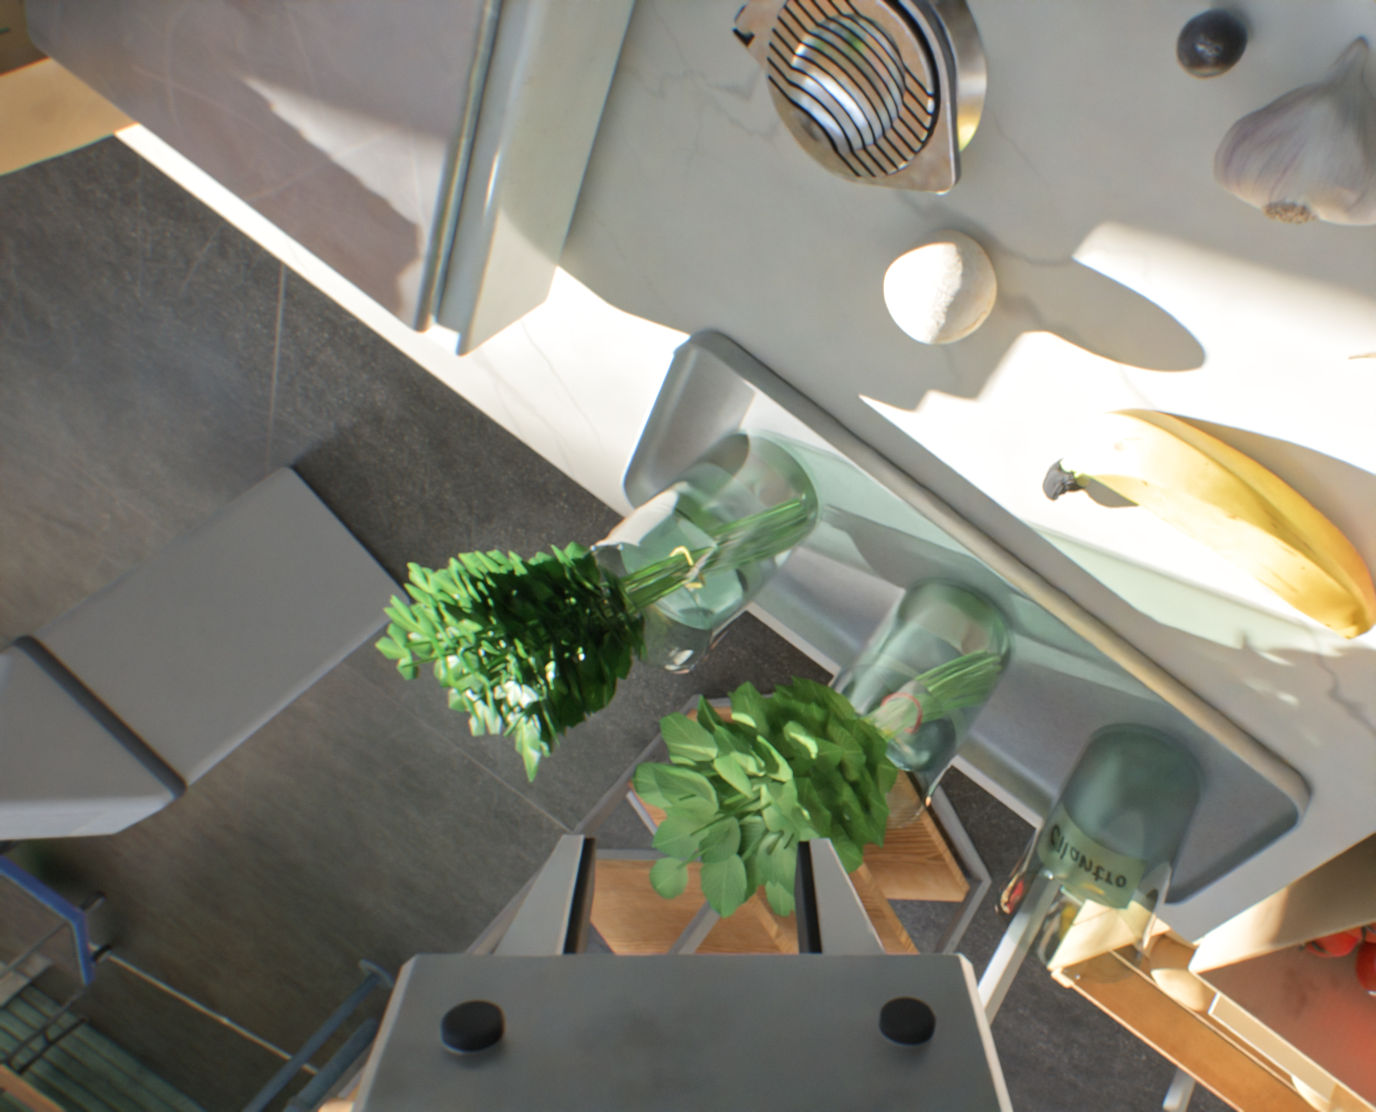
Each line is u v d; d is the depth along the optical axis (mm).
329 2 558
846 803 619
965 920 2417
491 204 613
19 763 2198
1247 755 718
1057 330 625
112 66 642
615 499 846
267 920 4488
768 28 565
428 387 2329
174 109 642
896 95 558
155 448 2871
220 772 3854
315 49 578
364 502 2644
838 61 564
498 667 667
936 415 689
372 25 555
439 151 583
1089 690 761
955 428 689
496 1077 124
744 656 2412
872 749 637
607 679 671
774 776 605
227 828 4112
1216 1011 1037
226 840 4182
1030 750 816
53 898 4982
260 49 592
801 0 544
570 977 139
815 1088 127
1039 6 535
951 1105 127
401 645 641
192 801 4100
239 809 3969
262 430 2644
